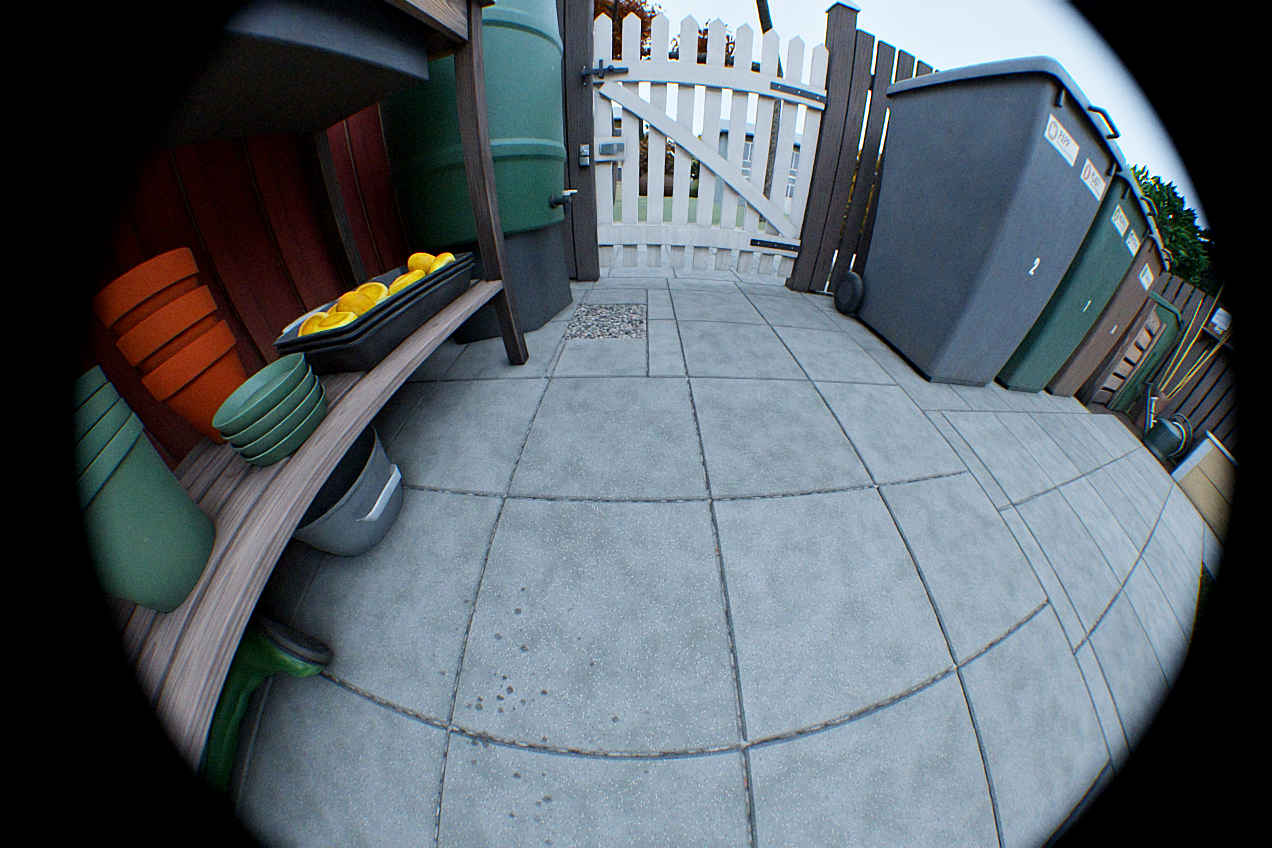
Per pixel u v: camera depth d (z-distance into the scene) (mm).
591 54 675
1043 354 653
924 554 365
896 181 706
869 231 1120
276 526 133
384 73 184
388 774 129
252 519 129
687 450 545
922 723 183
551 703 240
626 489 477
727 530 425
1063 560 278
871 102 707
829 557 383
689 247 2091
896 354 918
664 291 1218
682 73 722
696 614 332
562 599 339
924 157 551
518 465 503
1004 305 542
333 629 235
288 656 141
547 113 553
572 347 826
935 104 418
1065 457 506
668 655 293
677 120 870
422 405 621
